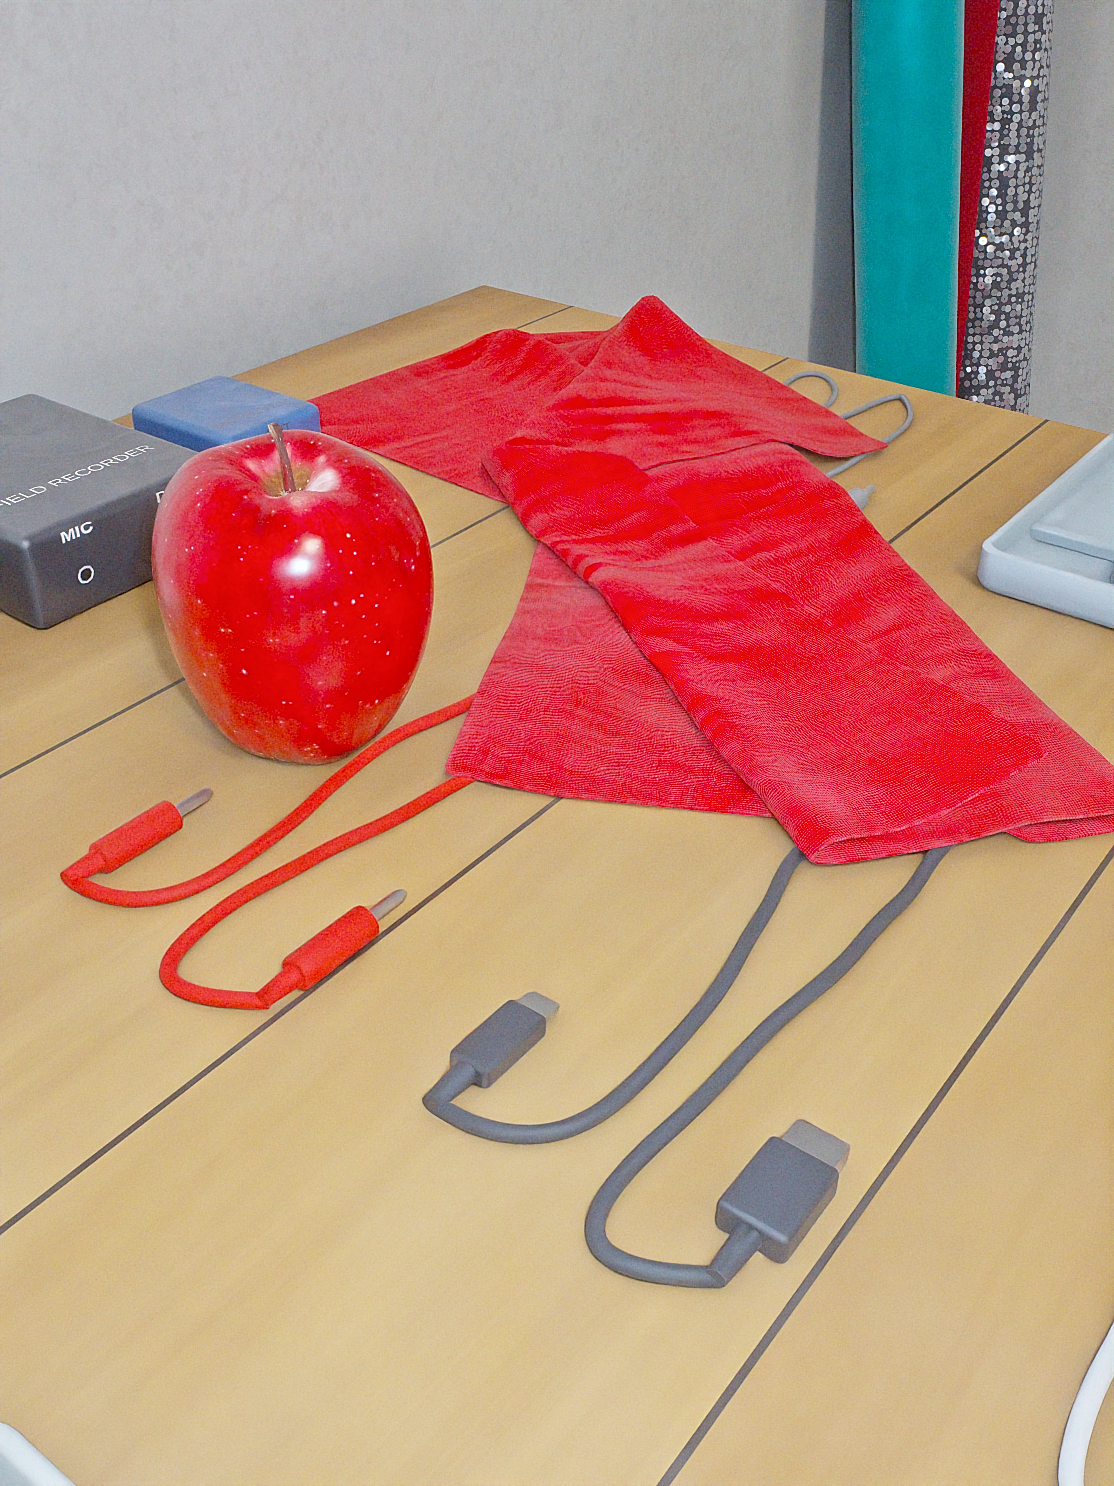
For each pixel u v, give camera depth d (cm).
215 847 38.3
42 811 39.5
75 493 48.6
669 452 58.4
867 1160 29.8
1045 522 54.3
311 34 68.0
